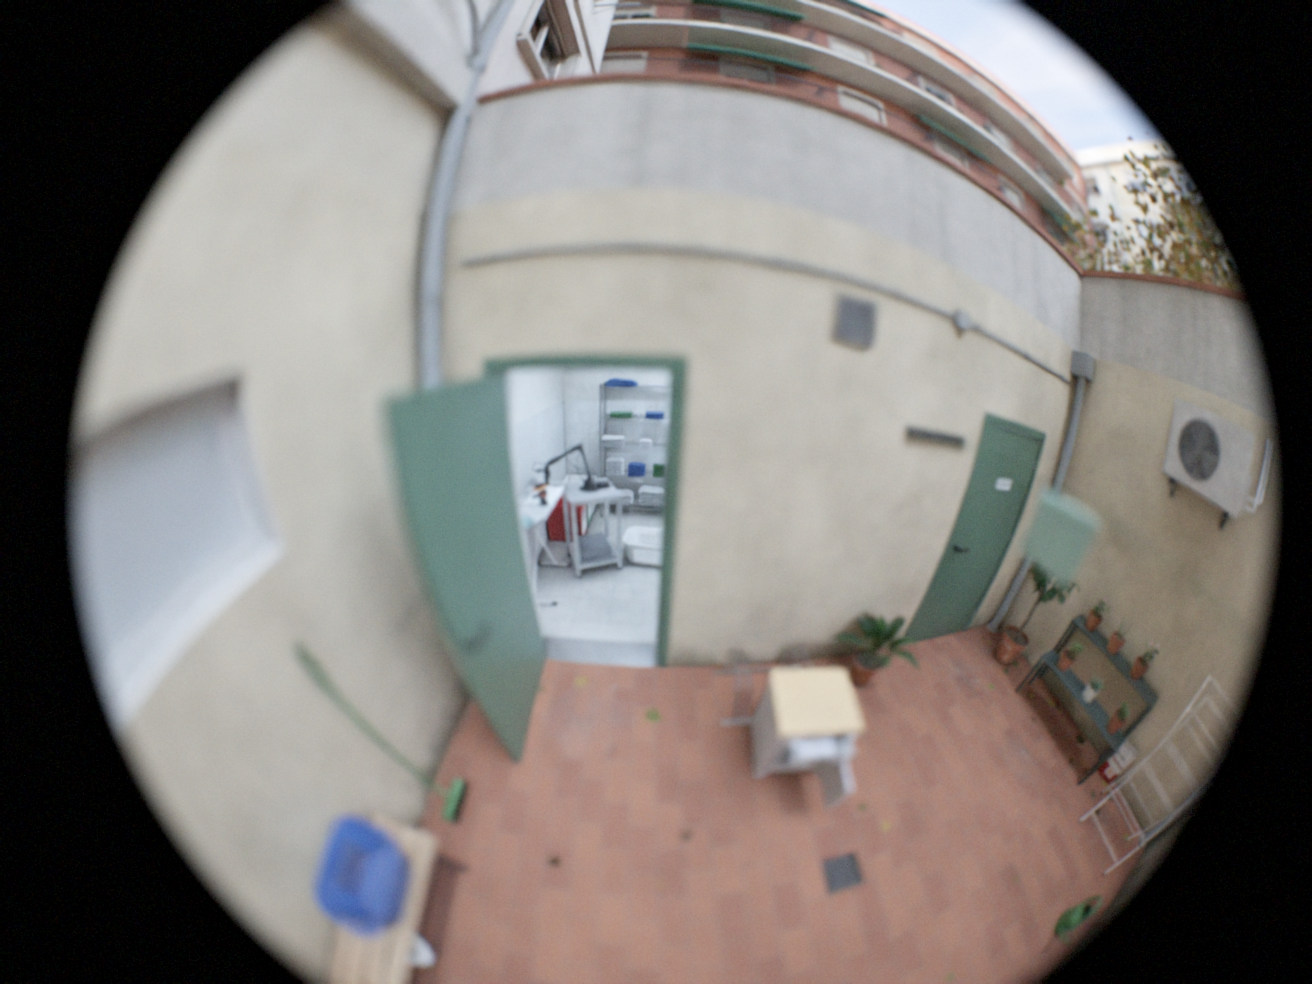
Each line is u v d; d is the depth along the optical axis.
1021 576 2.187
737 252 1.329
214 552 0.375
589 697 2.045
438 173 0.897
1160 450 0.685
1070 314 1.272
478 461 1.321
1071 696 1.282
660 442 4.600
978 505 1.947
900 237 1.247
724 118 0.991
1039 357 1.467
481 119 0.866
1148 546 0.811
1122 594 1.023
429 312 1.221
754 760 1.639
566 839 1.124
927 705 1.852
